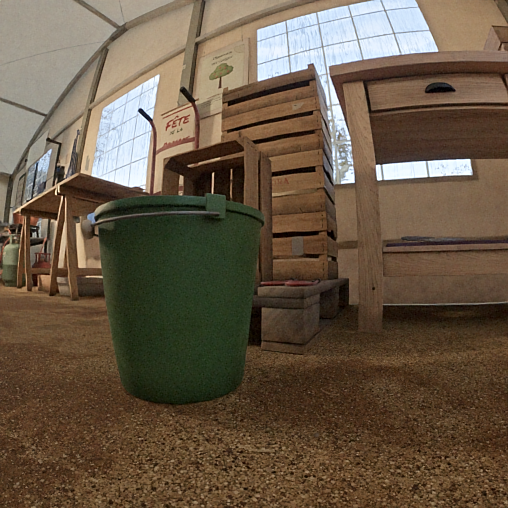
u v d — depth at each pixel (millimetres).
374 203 720
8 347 437
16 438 174
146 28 2446
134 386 321
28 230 1886
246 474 189
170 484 169
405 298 1243
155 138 1487
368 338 648
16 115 3162
